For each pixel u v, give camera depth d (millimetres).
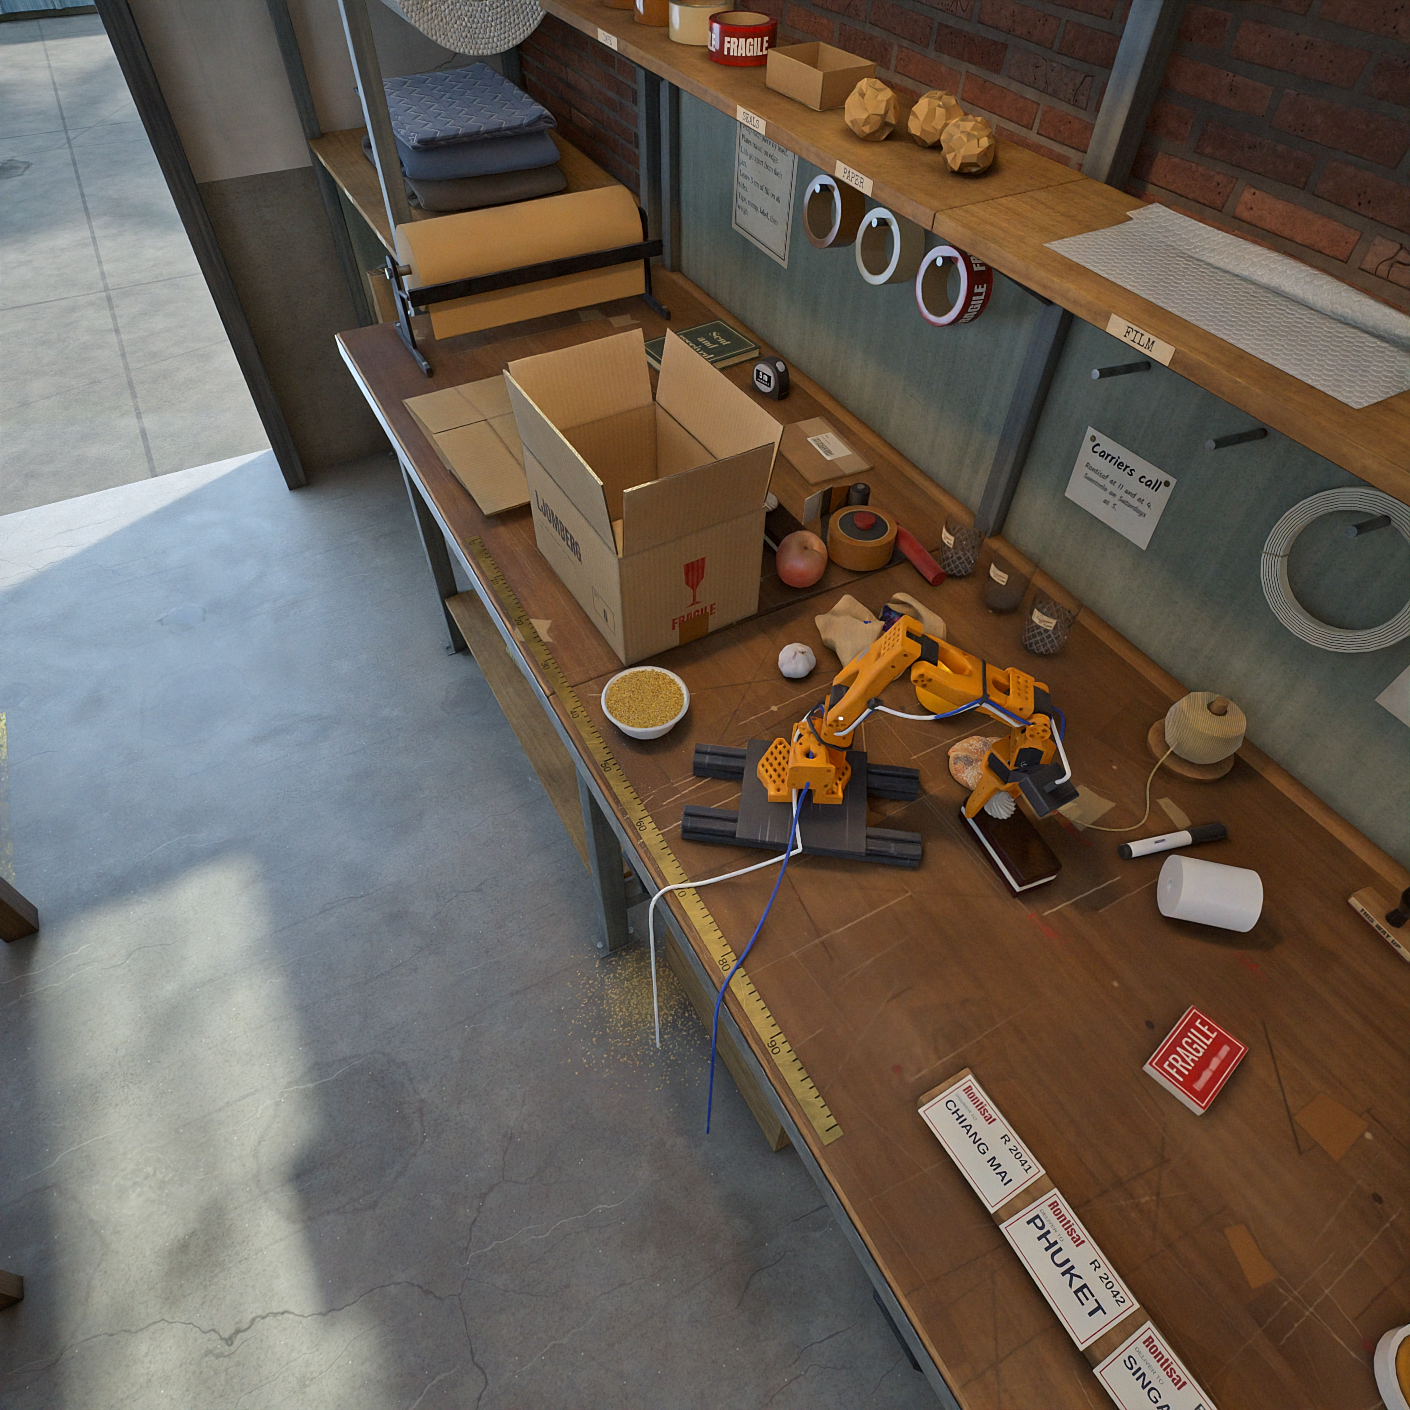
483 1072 1750
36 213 4482
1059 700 1203
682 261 2039
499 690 2142
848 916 987
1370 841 1063
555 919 1968
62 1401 1408
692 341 1801
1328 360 766
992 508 1397
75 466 3064
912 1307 751
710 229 1882
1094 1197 807
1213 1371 725
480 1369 1442
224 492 2977
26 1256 1536
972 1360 727
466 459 1492
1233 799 1099
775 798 1036
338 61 2350
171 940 1923
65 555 2753
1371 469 678
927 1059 886
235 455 3120
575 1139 1672
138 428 3223
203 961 1892
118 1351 1451
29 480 3007
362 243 2615
